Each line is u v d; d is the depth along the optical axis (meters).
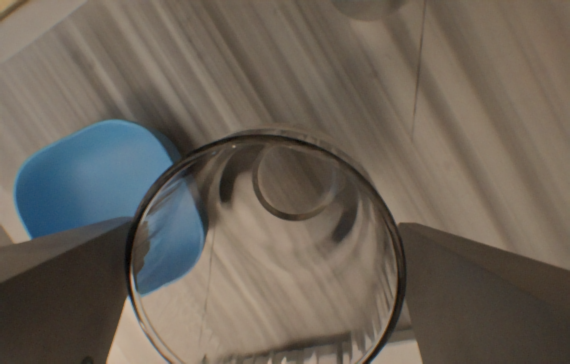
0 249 0.078
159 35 0.257
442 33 0.244
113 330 0.102
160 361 0.302
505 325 0.067
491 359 0.071
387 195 0.266
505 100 0.249
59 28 0.261
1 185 0.284
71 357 0.081
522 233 0.264
